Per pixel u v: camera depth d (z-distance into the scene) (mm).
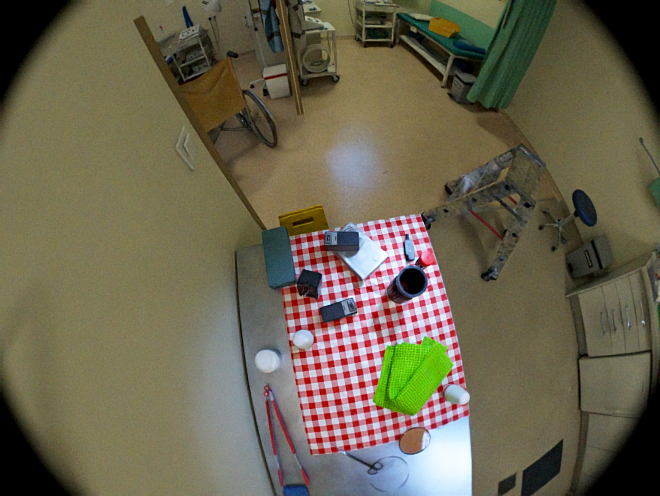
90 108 170
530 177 861
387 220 702
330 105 2186
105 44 151
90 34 110
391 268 646
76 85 129
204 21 2129
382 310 605
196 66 2600
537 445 853
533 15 732
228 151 2025
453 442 441
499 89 1668
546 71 1152
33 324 87
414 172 1794
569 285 1318
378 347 570
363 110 2128
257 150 1991
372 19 2437
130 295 257
